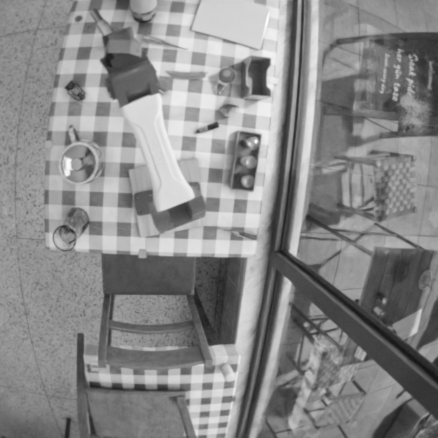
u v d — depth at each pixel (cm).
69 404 191.3
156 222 53.7
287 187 131.4
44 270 168.3
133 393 110.3
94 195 95.7
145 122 49.4
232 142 102.3
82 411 93.7
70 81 82.8
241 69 97.2
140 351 109.7
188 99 95.9
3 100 140.0
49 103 148.9
